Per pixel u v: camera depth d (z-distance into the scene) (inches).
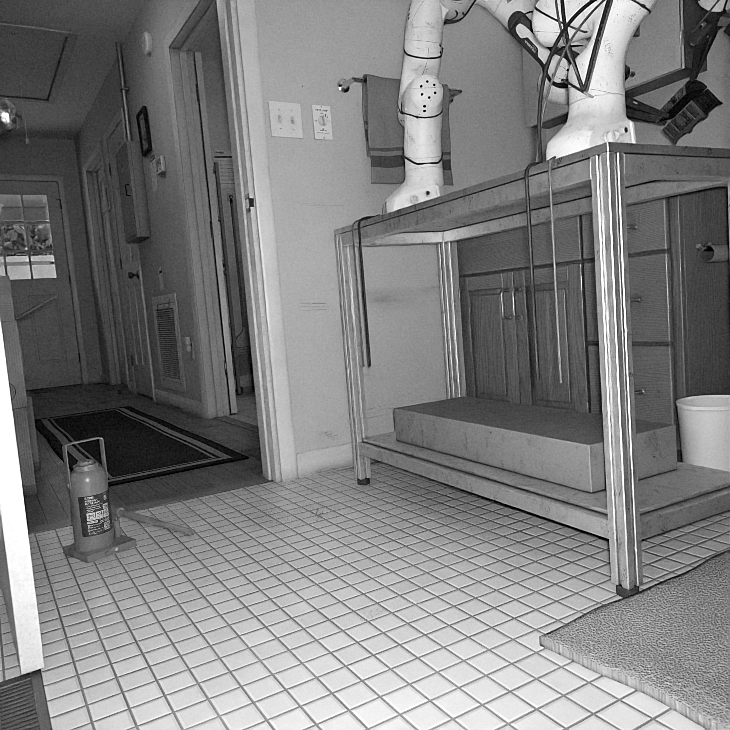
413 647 43.14
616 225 44.98
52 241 258.39
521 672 39.35
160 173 156.57
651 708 35.15
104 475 65.75
